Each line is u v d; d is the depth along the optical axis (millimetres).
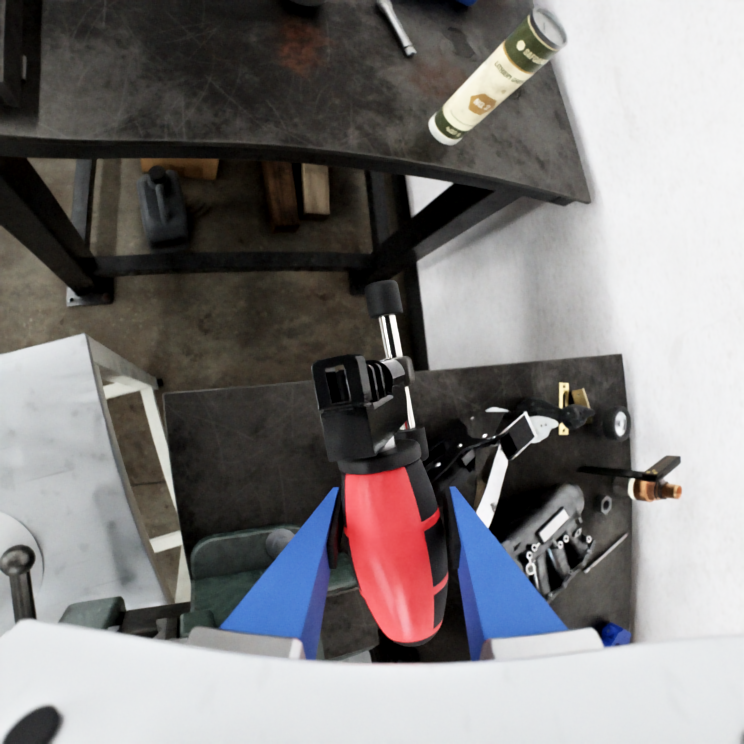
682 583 628
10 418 373
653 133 622
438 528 129
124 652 52
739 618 539
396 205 1572
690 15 535
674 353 650
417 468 129
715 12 507
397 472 124
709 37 517
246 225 1336
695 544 610
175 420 402
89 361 417
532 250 962
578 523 624
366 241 1515
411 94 565
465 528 120
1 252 999
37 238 682
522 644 72
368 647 359
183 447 403
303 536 117
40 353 393
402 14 580
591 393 658
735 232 526
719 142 526
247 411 434
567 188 690
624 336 750
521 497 575
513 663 52
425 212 1034
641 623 702
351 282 1465
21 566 271
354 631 355
